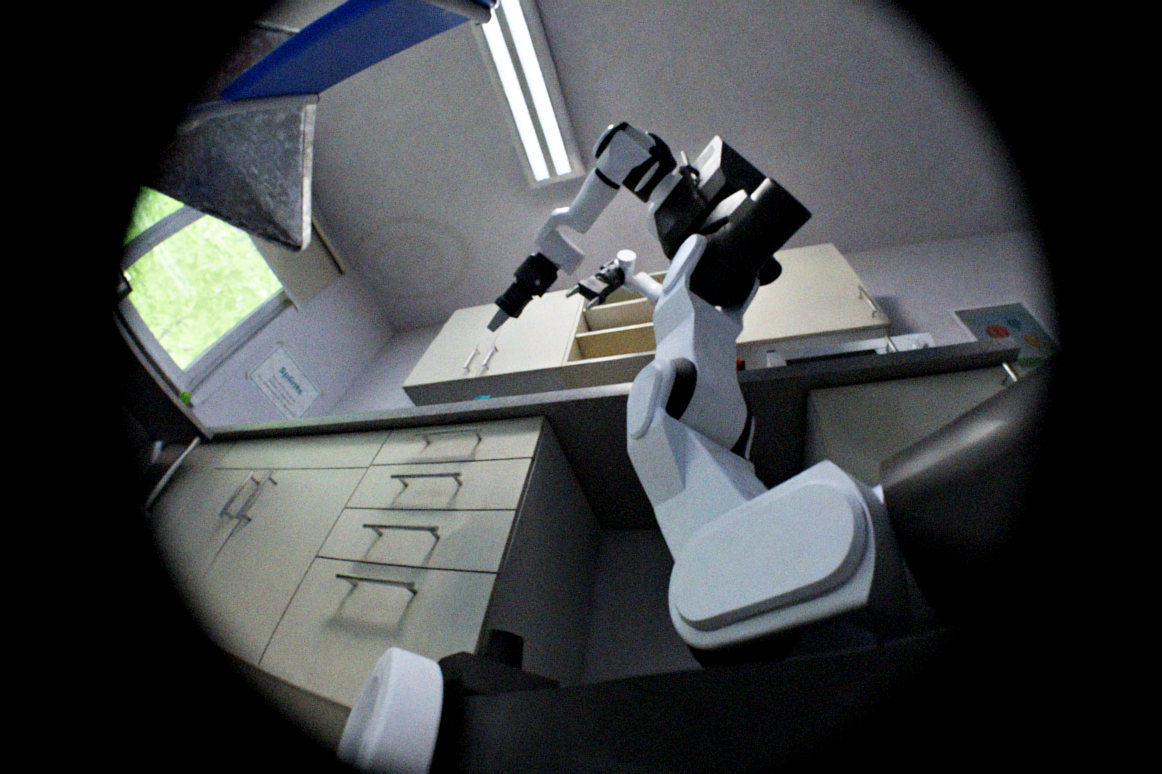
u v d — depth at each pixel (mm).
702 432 614
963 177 1913
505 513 855
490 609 711
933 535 222
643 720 155
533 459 967
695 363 651
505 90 1977
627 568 1272
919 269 2000
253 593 843
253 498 1070
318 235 2585
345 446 1200
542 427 1039
